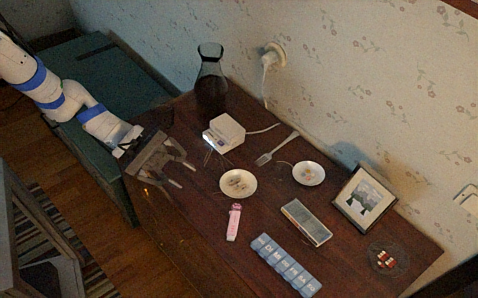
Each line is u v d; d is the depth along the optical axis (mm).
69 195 2009
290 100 1233
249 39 1216
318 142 1246
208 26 1349
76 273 1638
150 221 1539
